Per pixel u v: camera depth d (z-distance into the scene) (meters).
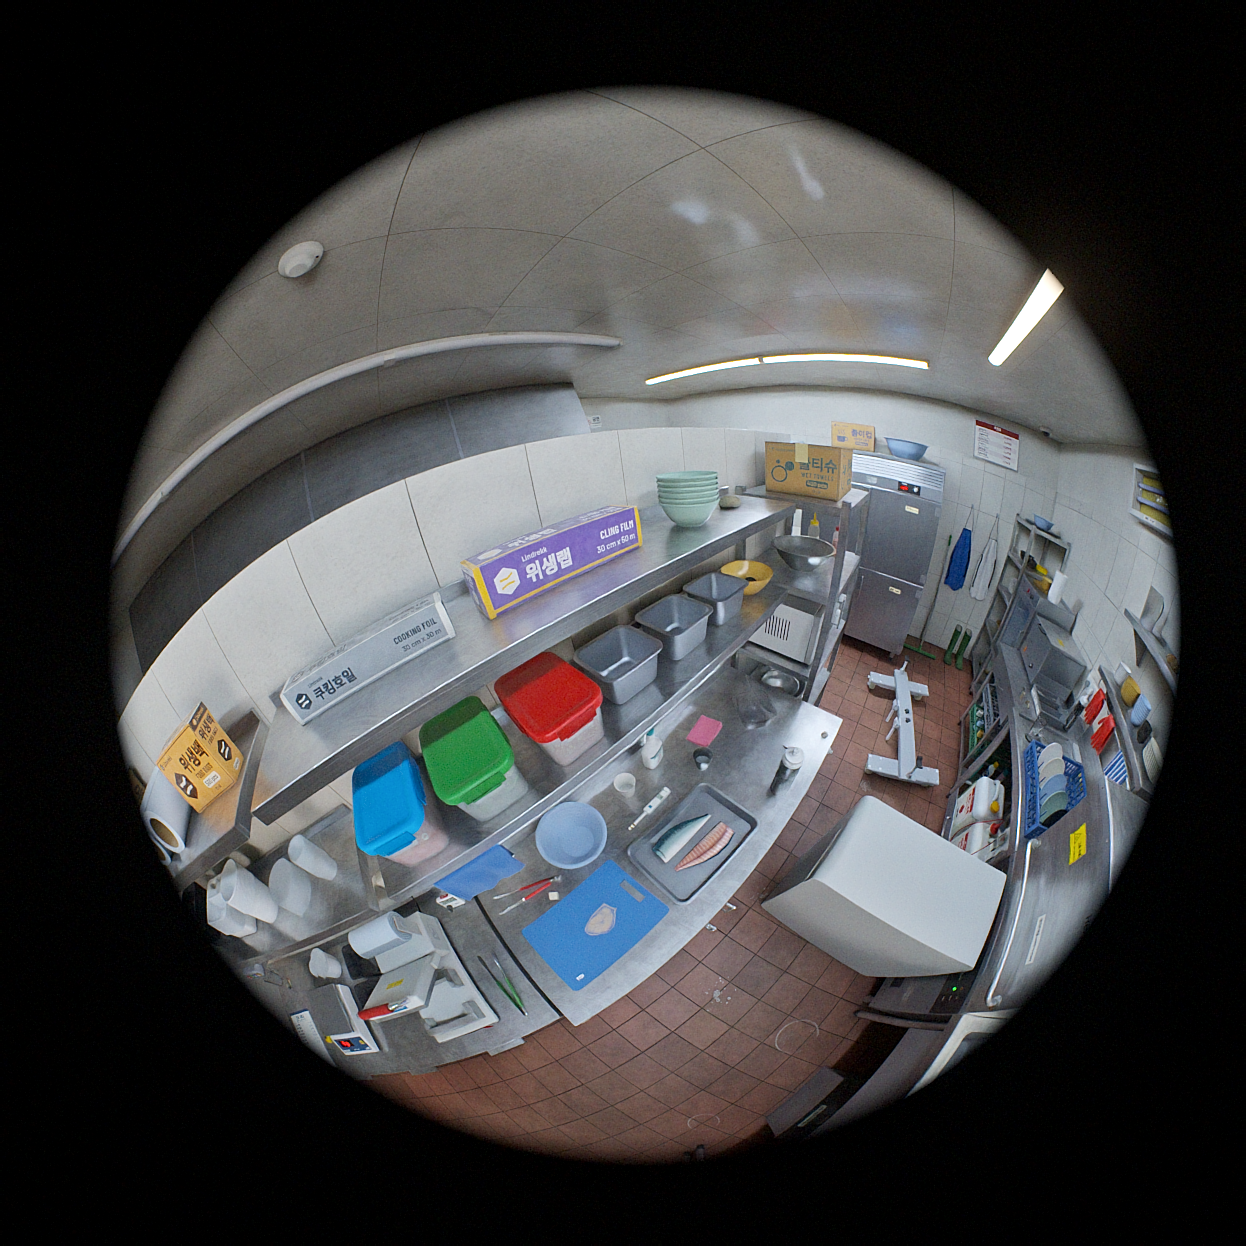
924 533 1.679
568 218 0.249
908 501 1.678
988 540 1.573
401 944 0.340
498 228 0.220
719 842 0.790
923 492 1.548
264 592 0.236
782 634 1.313
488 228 0.207
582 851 0.824
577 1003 0.378
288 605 0.281
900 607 2.092
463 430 1.553
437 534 0.469
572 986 0.422
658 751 1.064
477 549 0.538
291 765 0.183
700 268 0.532
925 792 1.303
